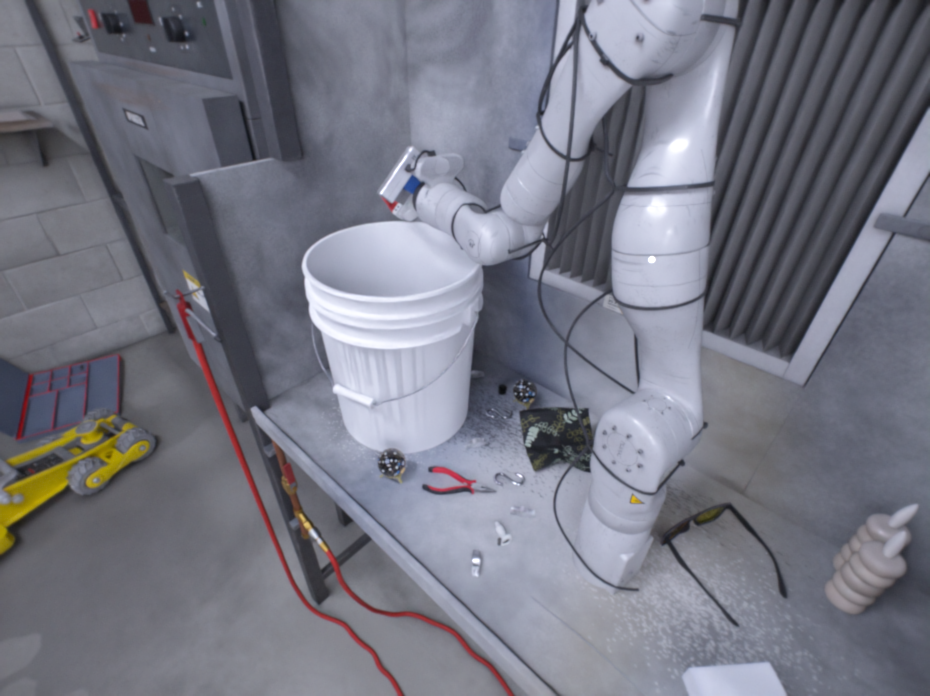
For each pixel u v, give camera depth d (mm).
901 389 607
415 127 993
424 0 845
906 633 654
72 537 1648
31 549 1612
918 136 505
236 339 879
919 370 586
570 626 656
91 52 1990
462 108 889
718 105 416
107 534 1659
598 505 620
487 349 1146
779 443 748
